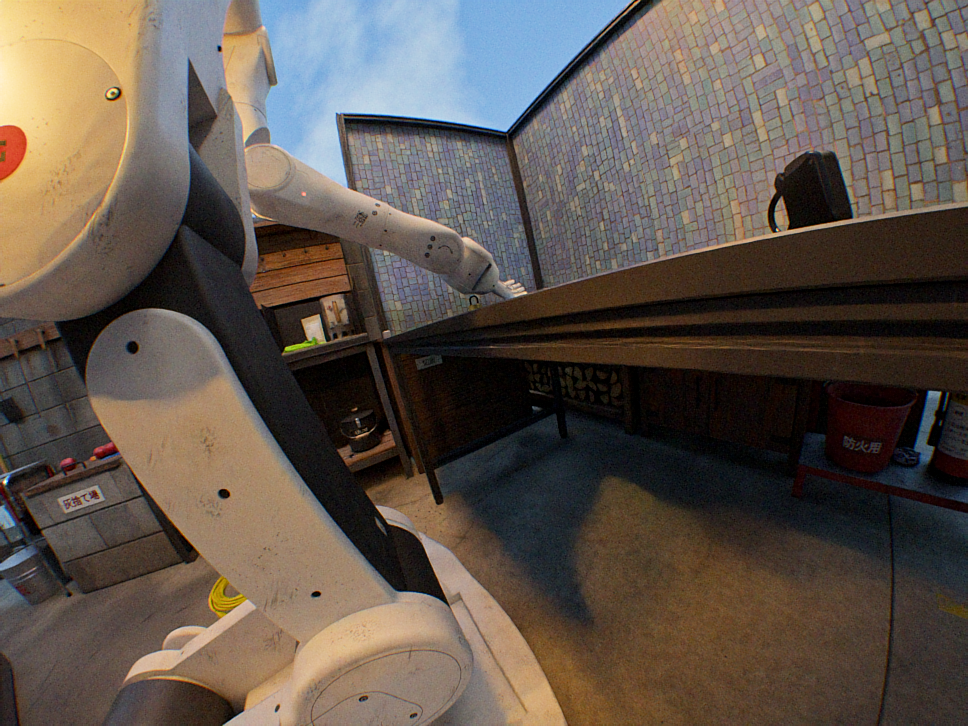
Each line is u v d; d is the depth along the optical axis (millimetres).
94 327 93
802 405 682
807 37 275
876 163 287
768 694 279
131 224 79
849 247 53
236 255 189
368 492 1373
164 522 853
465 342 380
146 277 105
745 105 452
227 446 128
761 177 497
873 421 457
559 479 1168
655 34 526
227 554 128
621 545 751
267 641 239
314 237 1486
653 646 452
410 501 1232
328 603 160
